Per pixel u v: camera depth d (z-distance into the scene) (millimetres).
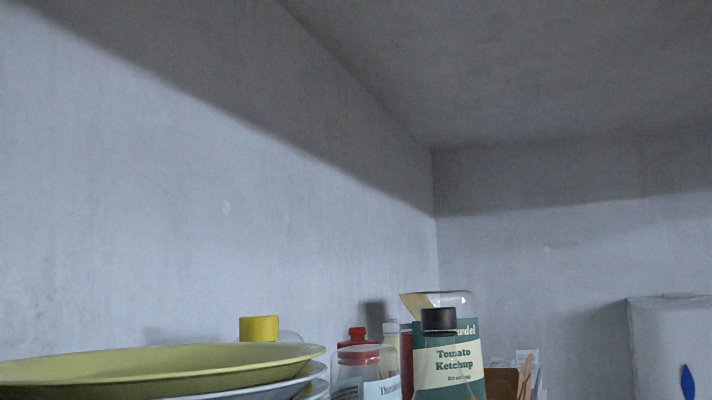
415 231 1584
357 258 1119
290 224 854
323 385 362
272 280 787
